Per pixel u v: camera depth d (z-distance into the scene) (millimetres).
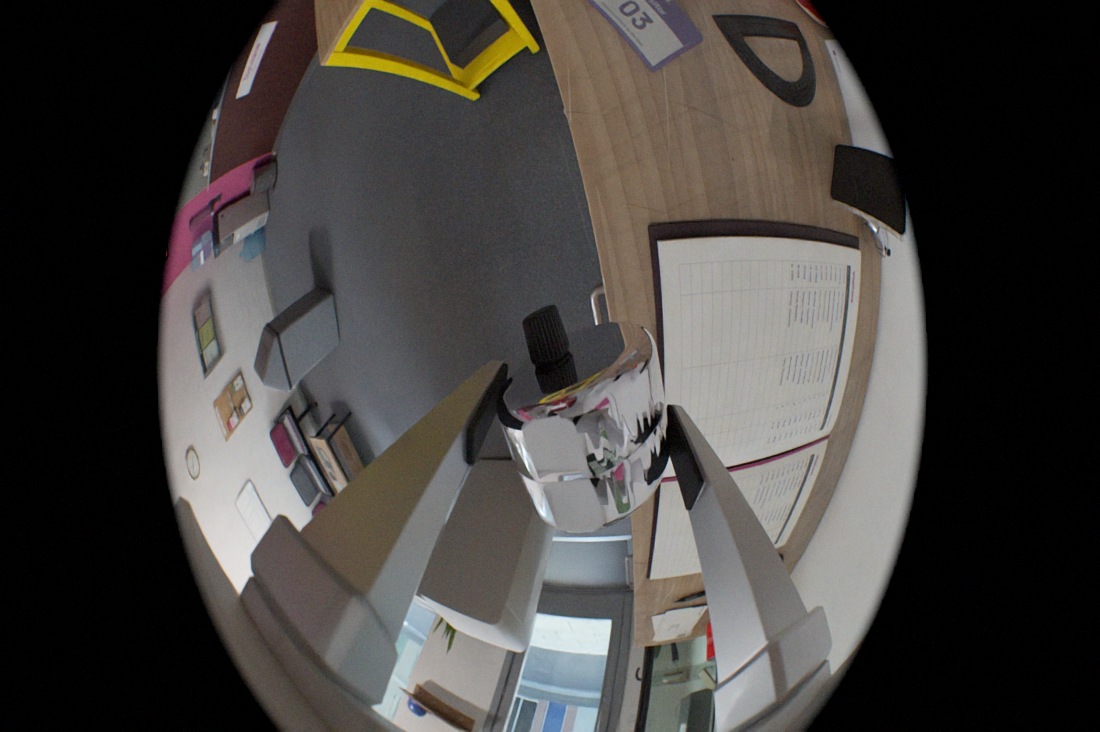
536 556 1313
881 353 100
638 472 59
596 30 137
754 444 229
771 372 194
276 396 2106
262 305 1893
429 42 800
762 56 86
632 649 1637
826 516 236
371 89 936
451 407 61
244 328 1585
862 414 155
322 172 1220
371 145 1092
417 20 567
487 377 76
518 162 1014
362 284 1493
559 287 1192
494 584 1046
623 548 1807
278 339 1100
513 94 888
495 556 1167
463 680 1691
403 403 1805
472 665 1828
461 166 1069
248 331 1658
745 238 163
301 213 1413
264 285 1907
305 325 1361
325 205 1324
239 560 864
